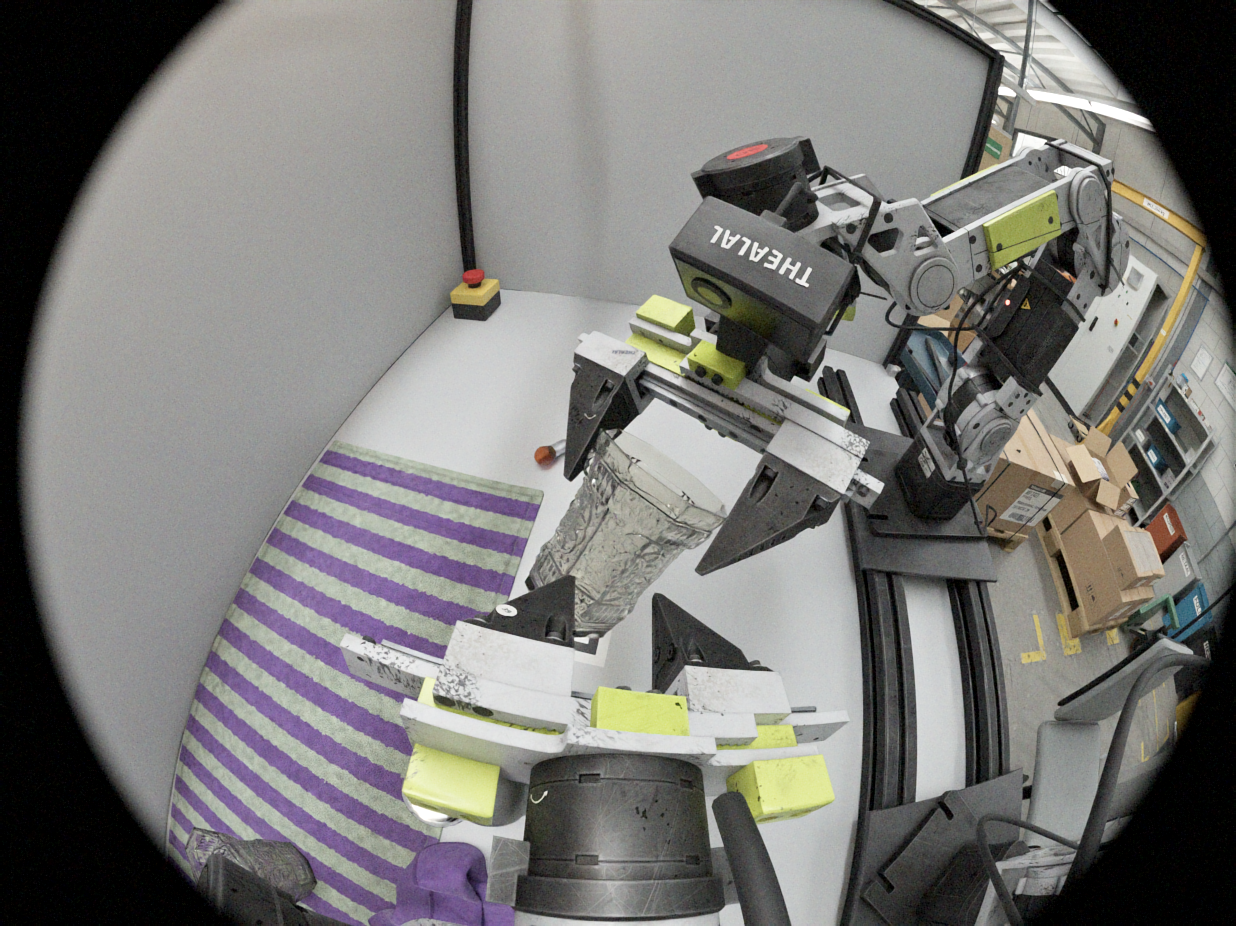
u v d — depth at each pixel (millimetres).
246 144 175
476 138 531
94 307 82
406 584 349
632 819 76
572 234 662
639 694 111
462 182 580
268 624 283
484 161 565
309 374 397
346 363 465
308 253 333
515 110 491
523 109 490
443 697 99
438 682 102
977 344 297
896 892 134
